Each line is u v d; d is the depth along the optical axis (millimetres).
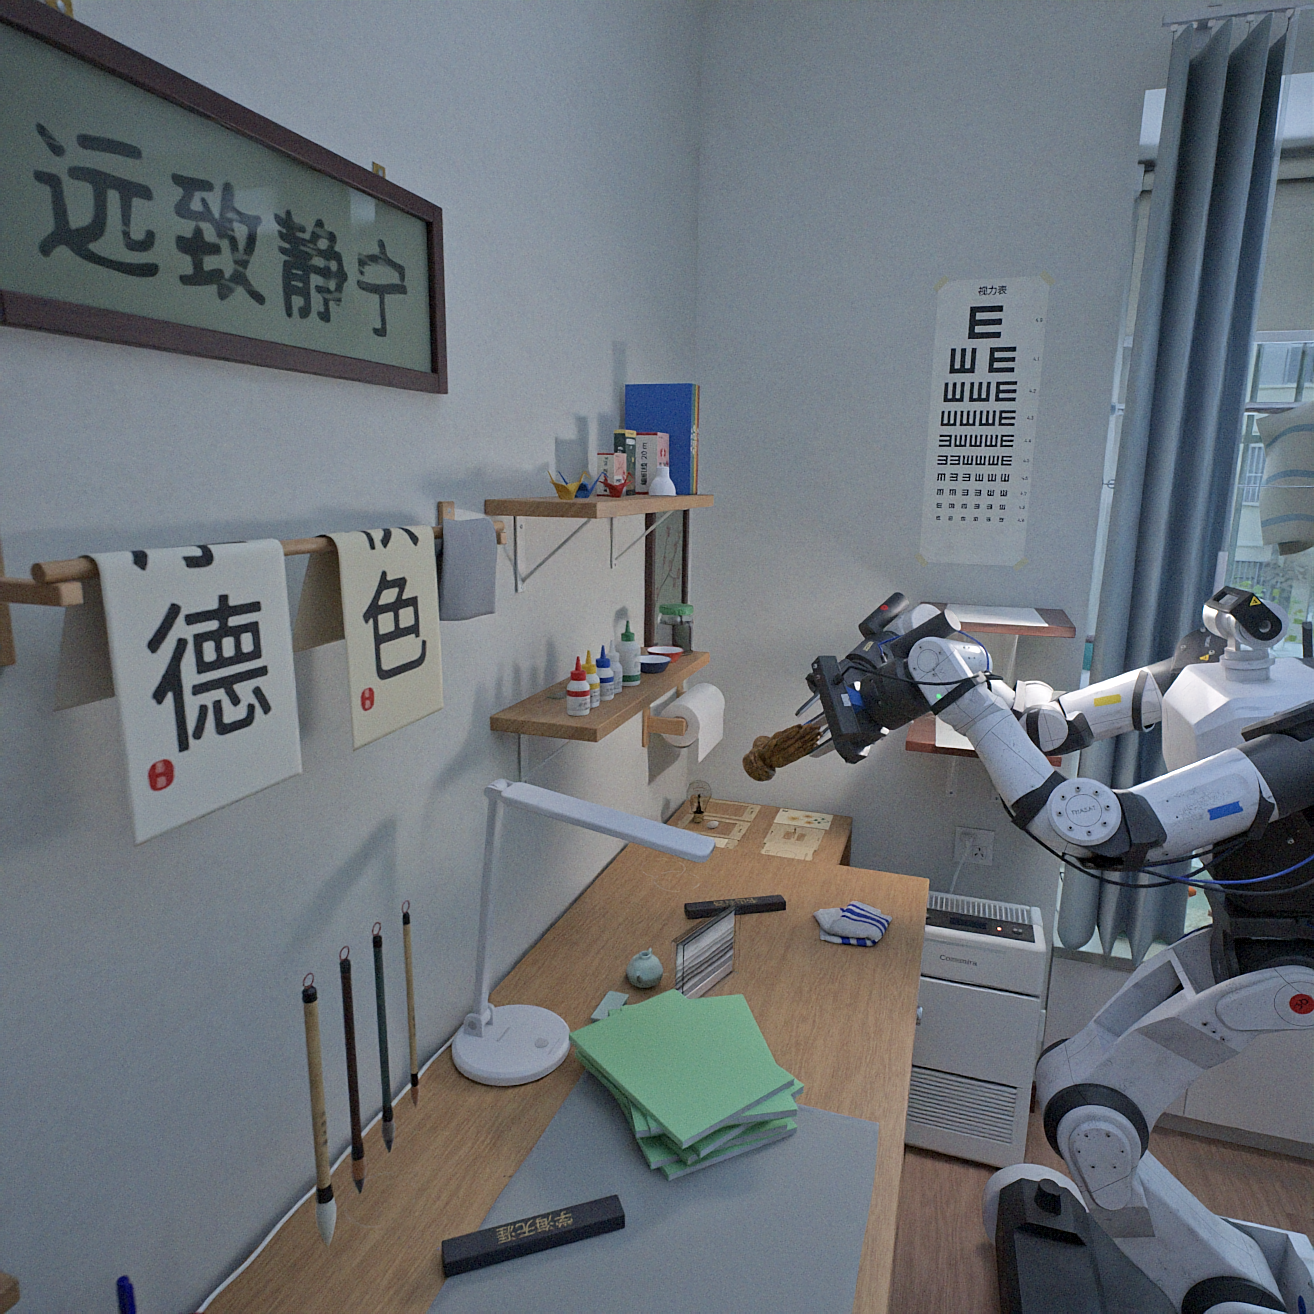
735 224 2008
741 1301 825
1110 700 1439
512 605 1326
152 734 635
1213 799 995
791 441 2055
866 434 1998
